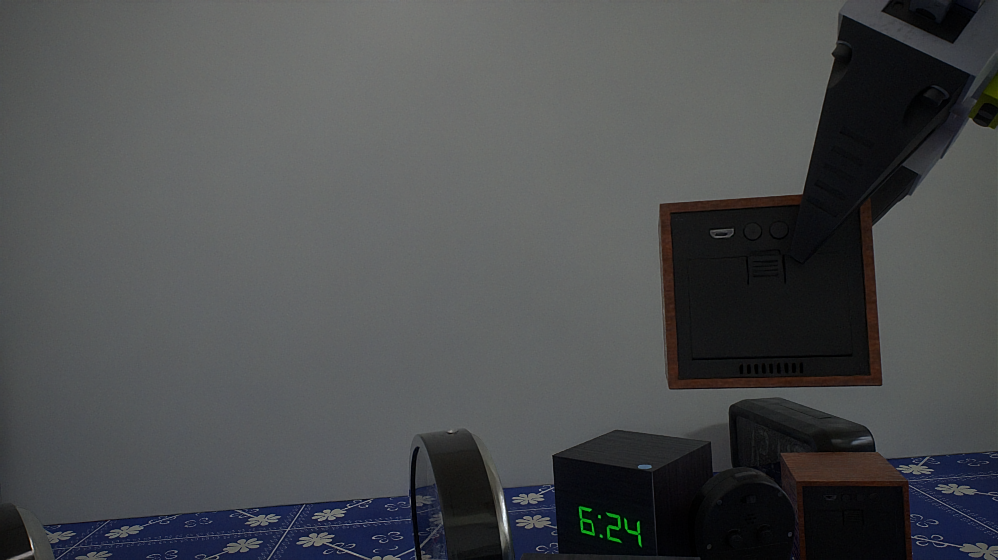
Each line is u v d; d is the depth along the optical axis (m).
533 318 0.725
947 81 0.204
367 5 0.708
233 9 0.703
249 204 0.710
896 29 0.209
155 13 0.700
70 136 0.701
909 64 0.209
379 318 0.718
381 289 0.718
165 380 0.712
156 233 0.707
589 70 0.720
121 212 0.705
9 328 0.704
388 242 0.716
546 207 0.722
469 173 0.718
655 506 0.484
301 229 0.713
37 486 0.710
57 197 0.702
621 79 0.721
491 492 0.374
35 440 0.708
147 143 0.704
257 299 0.713
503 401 0.726
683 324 0.260
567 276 0.725
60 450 0.709
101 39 0.699
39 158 0.700
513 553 0.372
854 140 0.224
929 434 0.746
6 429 0.707
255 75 0.706
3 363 0.705
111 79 0.701
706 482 0.486
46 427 0.708
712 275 0.259
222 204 0.709
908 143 0.216
